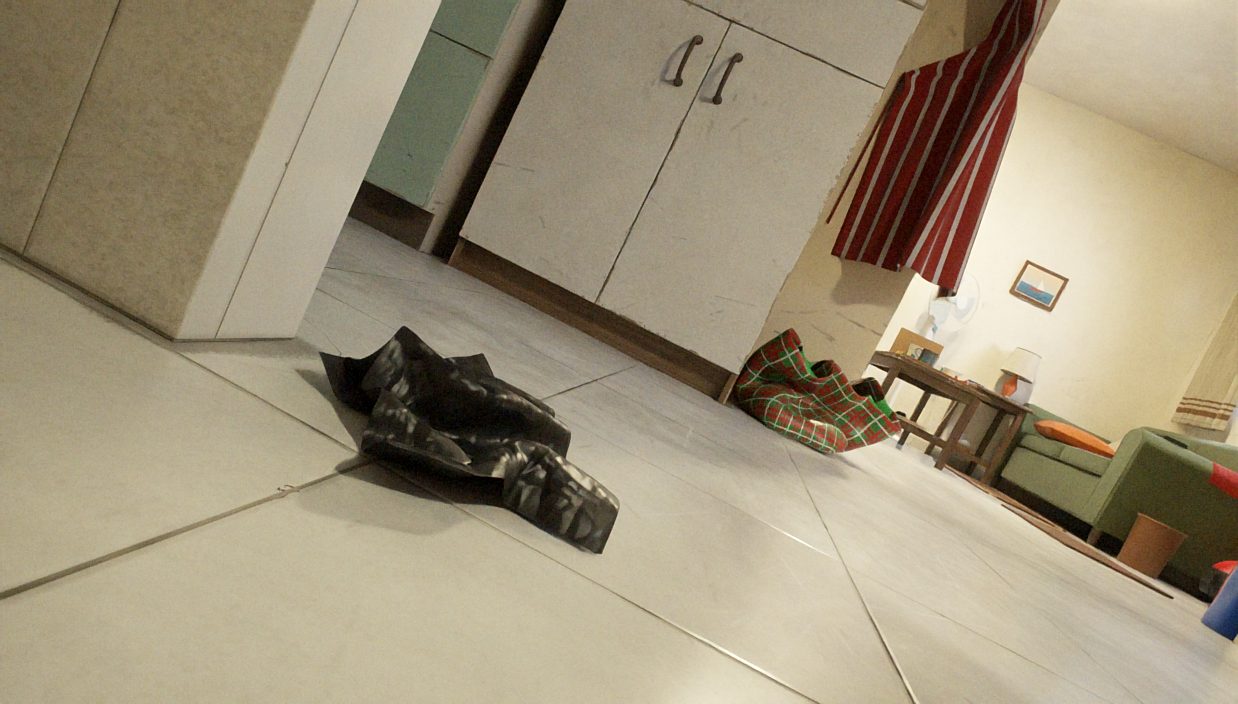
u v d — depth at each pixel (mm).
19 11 418
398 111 1592
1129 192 4821
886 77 1504
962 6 1850
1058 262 4903
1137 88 4338
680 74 1529
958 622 674
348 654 232
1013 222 4931
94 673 180
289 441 363
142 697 180
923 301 5037
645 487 608
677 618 382
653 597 394
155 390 346
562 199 1611
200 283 412
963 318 4727
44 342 338
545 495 418
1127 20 3803
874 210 1880
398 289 988
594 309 1662
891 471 2048
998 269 4959
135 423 307
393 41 473
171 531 249
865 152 1900
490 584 321
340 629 242
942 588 792
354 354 573
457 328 915
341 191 498
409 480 388
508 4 1546
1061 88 4734
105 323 394
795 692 363
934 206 1712
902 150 1870
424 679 238
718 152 1559
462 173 1691
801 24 1522
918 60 1871
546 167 1613
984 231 4960
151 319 416
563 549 398
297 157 439
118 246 416
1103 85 4475
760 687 350
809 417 1683
